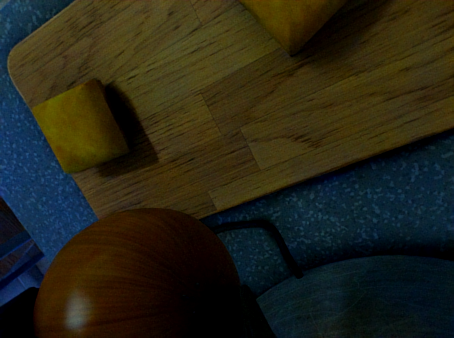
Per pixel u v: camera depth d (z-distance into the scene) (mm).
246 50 272
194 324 107
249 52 272
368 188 302
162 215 123
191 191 328
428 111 253
